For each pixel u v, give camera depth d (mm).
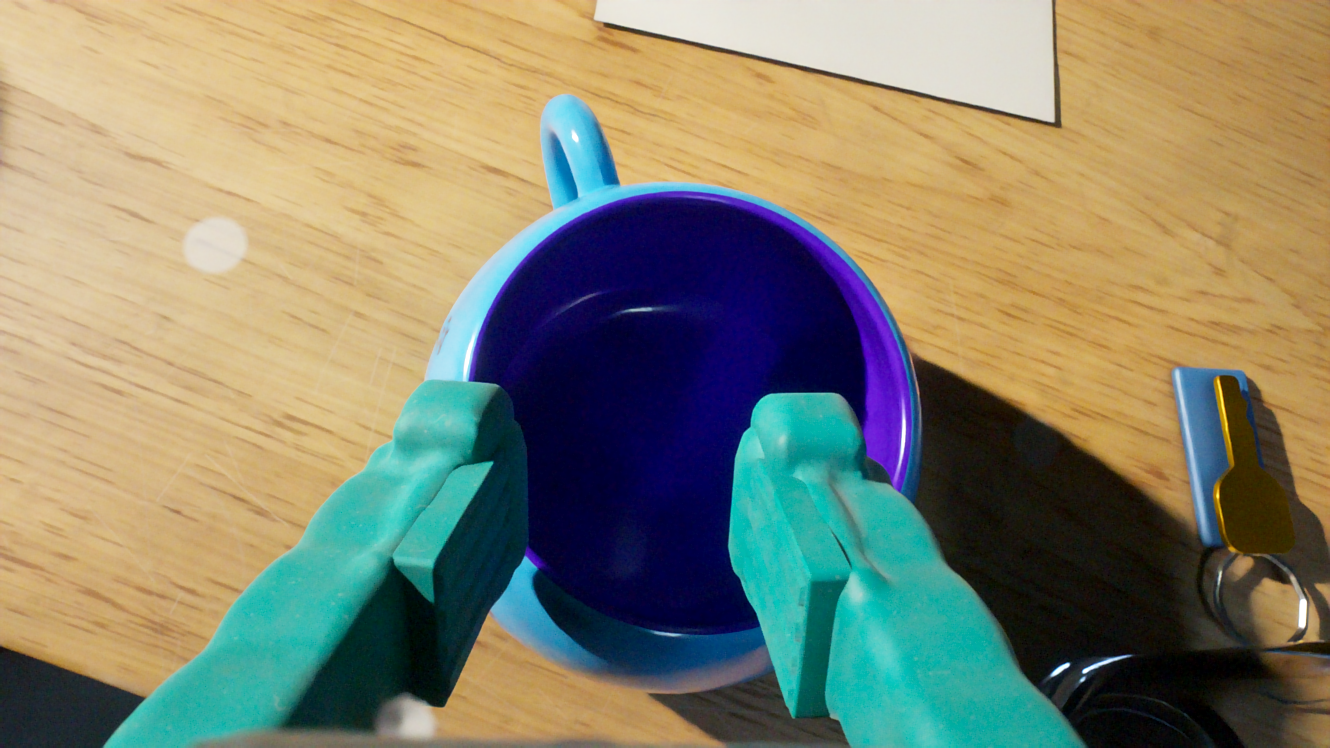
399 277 230
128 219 224
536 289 214
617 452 220
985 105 274
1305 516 253
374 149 239
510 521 133
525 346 221
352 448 216
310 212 232
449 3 256
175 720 79
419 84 247
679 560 215
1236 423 247
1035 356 253
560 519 214
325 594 97
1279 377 265
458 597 109
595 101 254
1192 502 248
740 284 227
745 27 268
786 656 109
